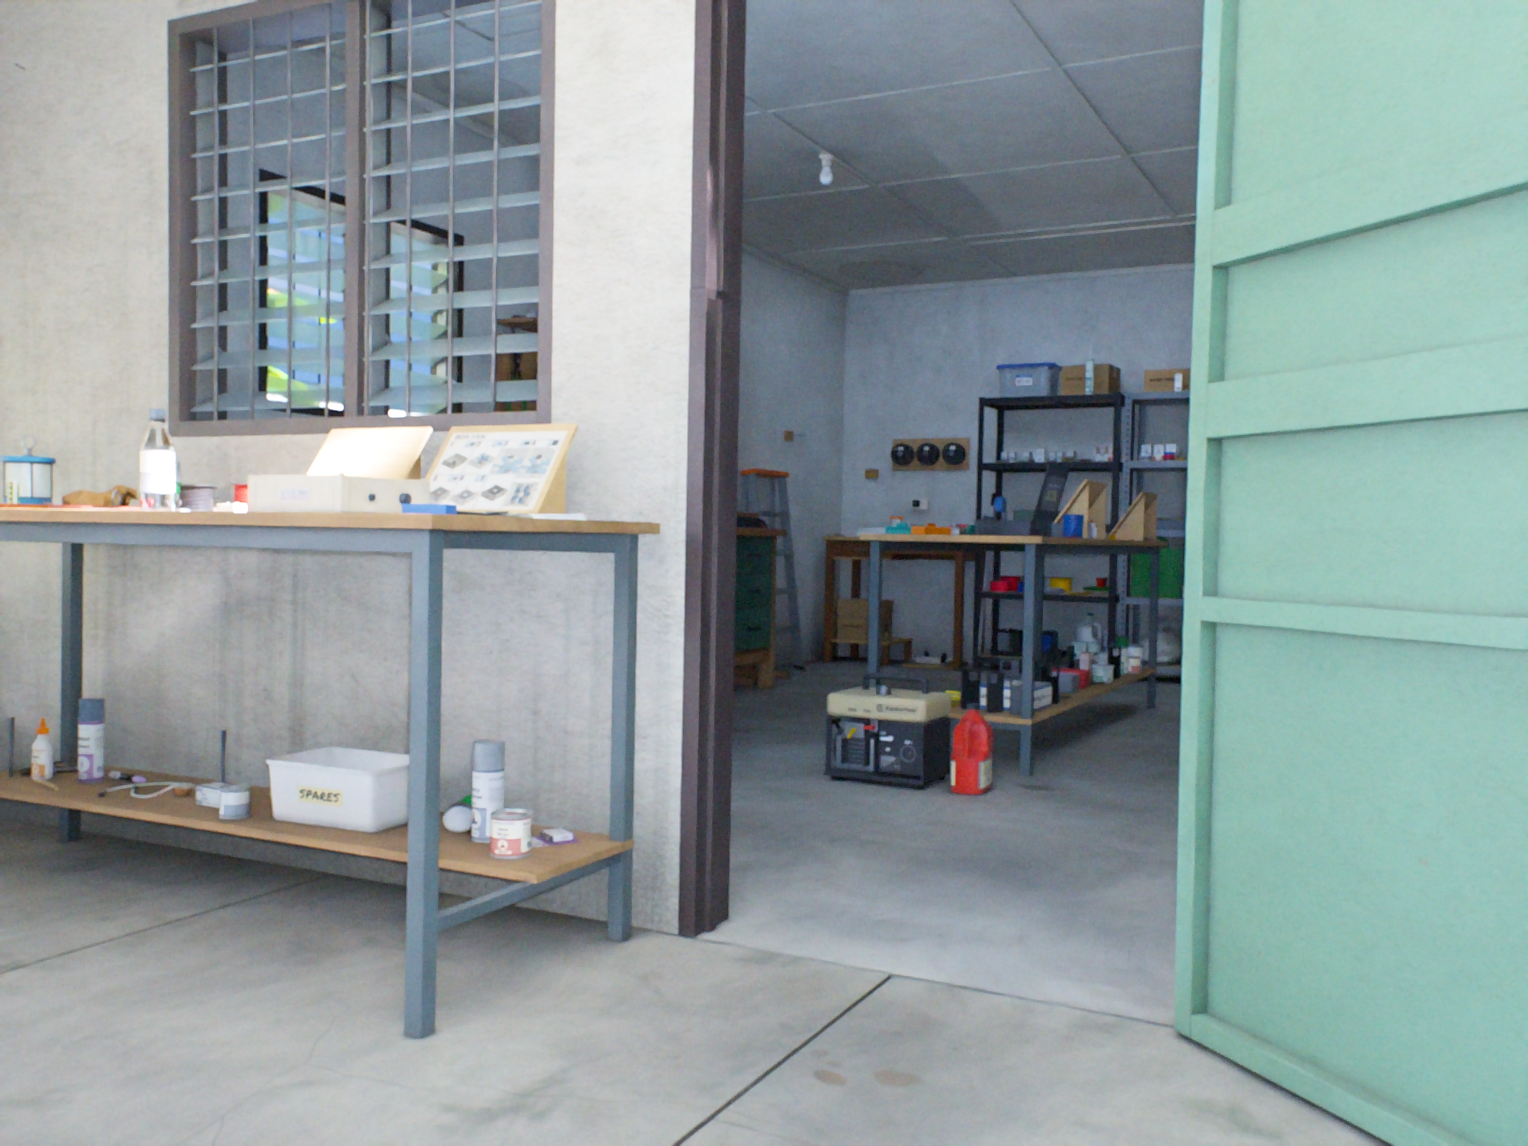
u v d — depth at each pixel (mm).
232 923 2749
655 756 2736
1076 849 3554
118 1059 2048
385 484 2332
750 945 2654
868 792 4291
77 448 3550
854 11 4442
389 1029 2178
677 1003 2318
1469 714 1754
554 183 2832
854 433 9287
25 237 3631
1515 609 1695
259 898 2936
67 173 3548
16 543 3671
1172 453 7964
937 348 8997
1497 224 1725
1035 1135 1837
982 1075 2036
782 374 8435
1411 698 1836
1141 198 6744
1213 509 2174
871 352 9219
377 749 3085
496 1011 2265
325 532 2230
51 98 3571
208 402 3418
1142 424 8375
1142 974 2533
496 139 2906
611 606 2781
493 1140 1789
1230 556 2156
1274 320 2074
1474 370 1712
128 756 3476
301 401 3249
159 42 3379
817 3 4382
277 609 3226
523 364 6014
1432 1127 1793
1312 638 1997
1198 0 4320
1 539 2619
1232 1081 2041
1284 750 2047
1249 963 2113
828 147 5961
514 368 5957
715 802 2738
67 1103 1893
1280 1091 2010
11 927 2709
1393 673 1863
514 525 2260
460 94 5361
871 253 8118
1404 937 1846
